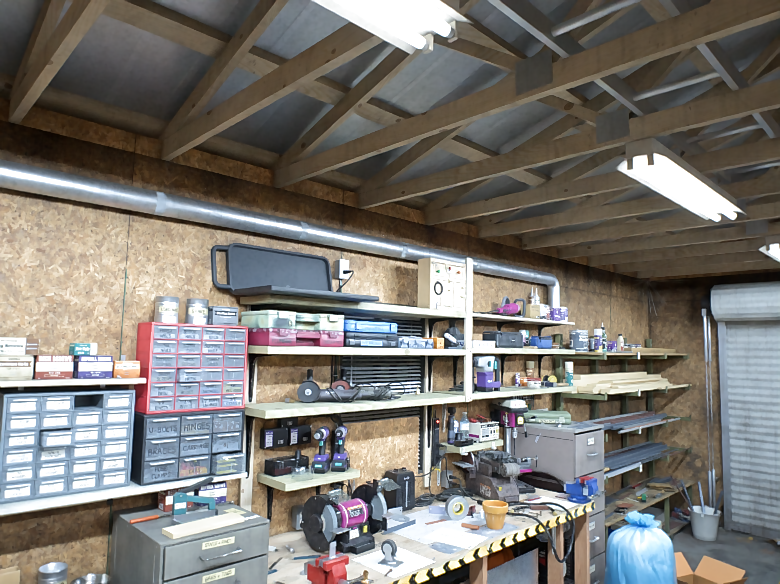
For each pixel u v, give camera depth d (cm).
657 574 348.8
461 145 319.8
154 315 249.4
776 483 543.9
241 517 219.0
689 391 613.0
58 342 221.6
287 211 303.5
